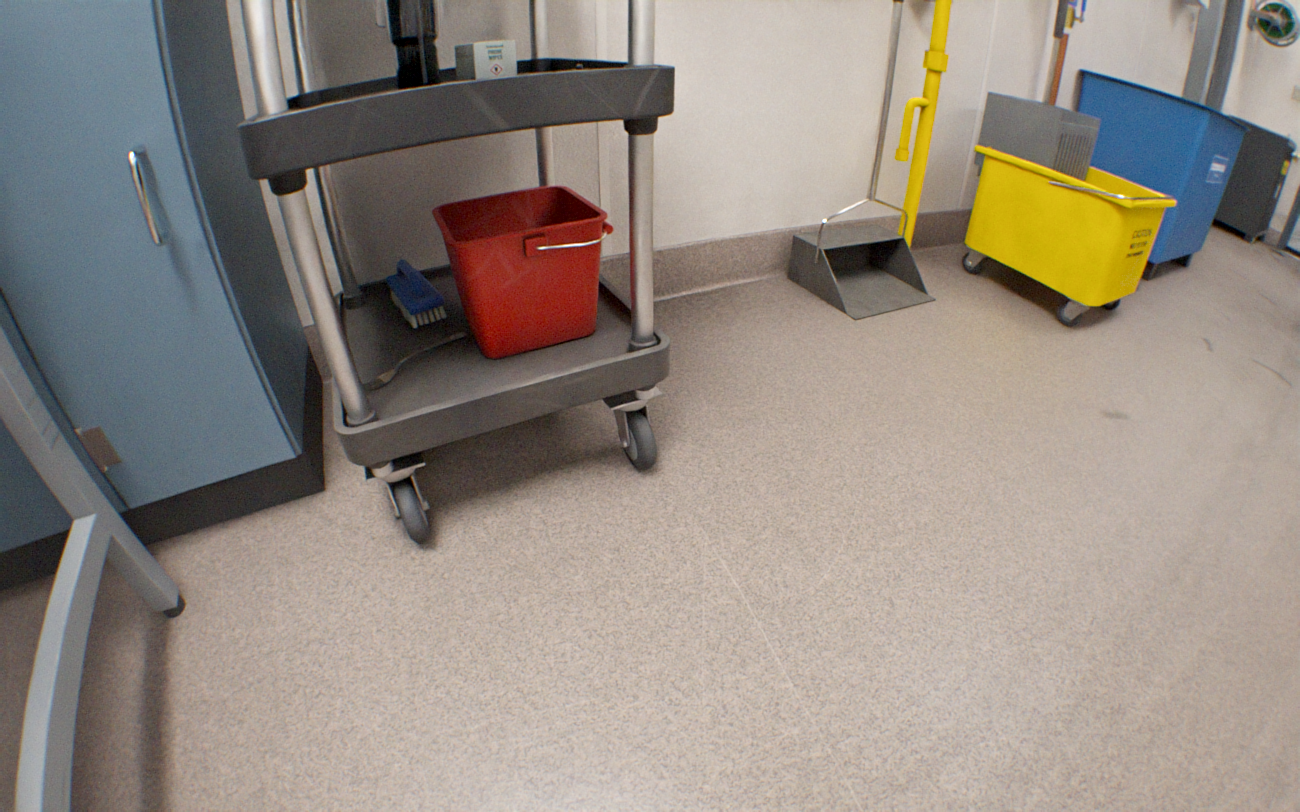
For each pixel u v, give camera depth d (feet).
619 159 3.640
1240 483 2.775
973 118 4.952
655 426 3.164
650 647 2.074
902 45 4.074
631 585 2.310
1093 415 3.355
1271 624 1.906
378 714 1.743
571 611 2.192
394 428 2.016
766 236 4.591
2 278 1.190
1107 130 5.289
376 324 2.755
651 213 2.130
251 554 2.262
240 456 2.177
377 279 3.293
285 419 2.265
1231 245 8.292
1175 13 5.609
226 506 2.367
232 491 2.348
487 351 2.446
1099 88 5.133
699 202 4.138
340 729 1.667
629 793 1.603
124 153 1.302
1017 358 3.915
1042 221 4.198
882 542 2.514
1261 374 4.002
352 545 2.378
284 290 2.833
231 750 1.499
